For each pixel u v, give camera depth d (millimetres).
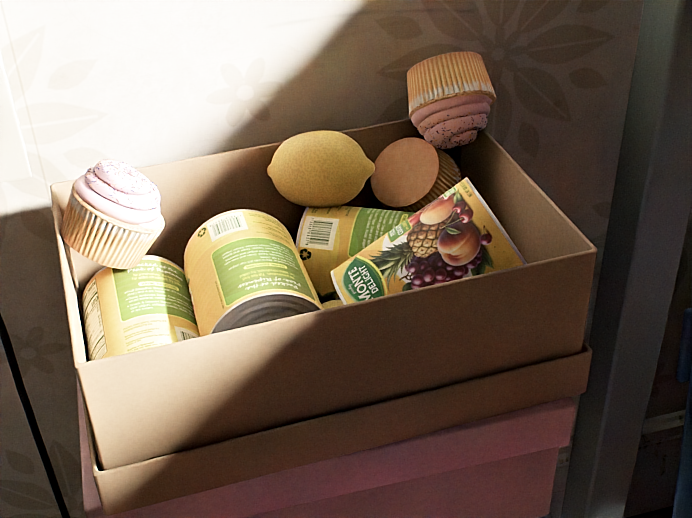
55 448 831
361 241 641
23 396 655
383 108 724
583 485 916
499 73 733
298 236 649
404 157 682
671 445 1040
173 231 694
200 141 699
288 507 613
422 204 669
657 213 723
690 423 934
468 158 720
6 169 637
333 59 690
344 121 722
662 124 676
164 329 568
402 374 572
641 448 1032
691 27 635
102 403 516
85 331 611
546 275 561
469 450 617
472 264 551
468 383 587
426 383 582
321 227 650
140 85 663
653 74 669
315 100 705
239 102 690
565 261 559
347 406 573
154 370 513
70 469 850
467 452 618
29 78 639
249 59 673
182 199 682
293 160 646
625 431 866
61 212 659
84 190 582
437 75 652
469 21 701
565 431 630
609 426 855
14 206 690
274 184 667
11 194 684
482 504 661
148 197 592
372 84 710
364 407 573
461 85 647
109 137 679
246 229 601
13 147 630
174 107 679
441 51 709
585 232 850
